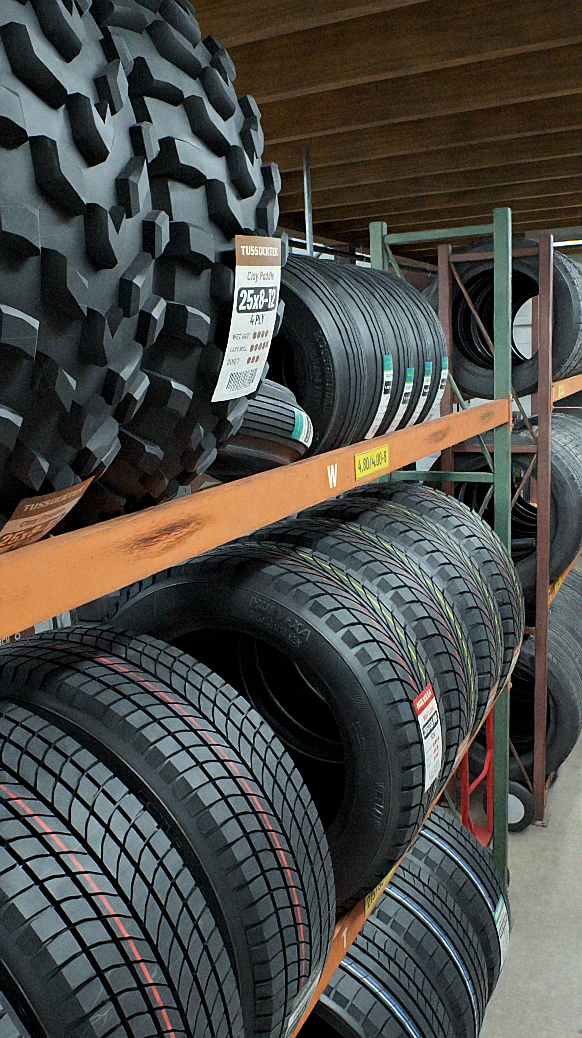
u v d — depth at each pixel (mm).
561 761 3140
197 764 872
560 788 3393
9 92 486
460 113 2695
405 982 1550
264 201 762
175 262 679
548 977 2373
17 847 682
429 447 1619
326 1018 1466
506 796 2486
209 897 833
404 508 1776
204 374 744
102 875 716
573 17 1788
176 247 671
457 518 1850
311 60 2063
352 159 2892
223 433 837
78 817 734
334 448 1317
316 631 1229
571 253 6359
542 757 3098
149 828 775
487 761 2935
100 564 748
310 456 1312
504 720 2431
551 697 3117
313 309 1237
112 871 716
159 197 666
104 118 547
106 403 634
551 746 3132
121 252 570
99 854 719
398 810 1233
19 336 522
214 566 1311
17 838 691
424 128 2756
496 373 2240
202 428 782
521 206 4183
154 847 764
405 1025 1485
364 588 1350
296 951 885
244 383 788
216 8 1722
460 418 1812
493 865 1996
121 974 671
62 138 532
